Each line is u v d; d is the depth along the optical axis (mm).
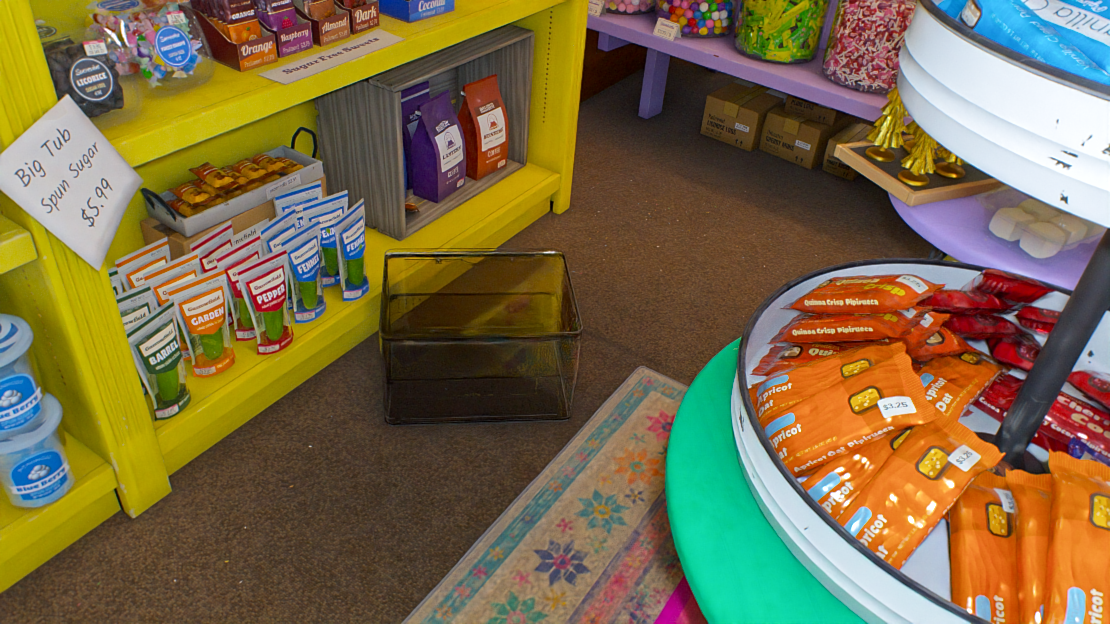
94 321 1149
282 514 1376
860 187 2499
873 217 2351
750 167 2562
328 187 1915
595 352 1776
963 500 493
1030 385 546
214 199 1572
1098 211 354
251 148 1725
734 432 586
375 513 1390
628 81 3091
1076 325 510
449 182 1995
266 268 1446
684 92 3037
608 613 1258
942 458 492
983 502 493
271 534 1342
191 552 1304
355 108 1740
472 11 1646
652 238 2177
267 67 1336
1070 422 586
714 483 570
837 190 2473
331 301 1662
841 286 637
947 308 637
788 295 679
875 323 598
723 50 2216
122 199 1089
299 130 1741
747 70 2138
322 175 1736
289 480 1435
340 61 1377
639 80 3106
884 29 1943
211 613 1222
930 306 609
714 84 3123
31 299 1145
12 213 1042
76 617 1203
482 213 1986
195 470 1440
